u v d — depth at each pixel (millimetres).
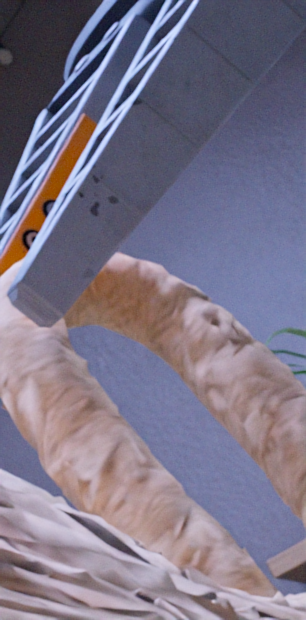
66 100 326
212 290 1762
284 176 1768
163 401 1751
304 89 1782
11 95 1865
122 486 207
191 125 241
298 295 1738
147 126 238
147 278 253
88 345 1784
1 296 238
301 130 1773
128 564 138
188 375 246
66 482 214
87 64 317
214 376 240
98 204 233
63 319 238
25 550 133
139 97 239
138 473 207
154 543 200
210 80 244
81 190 232
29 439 222
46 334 229
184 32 244
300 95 1781
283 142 1776
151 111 239
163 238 1787
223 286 1760
